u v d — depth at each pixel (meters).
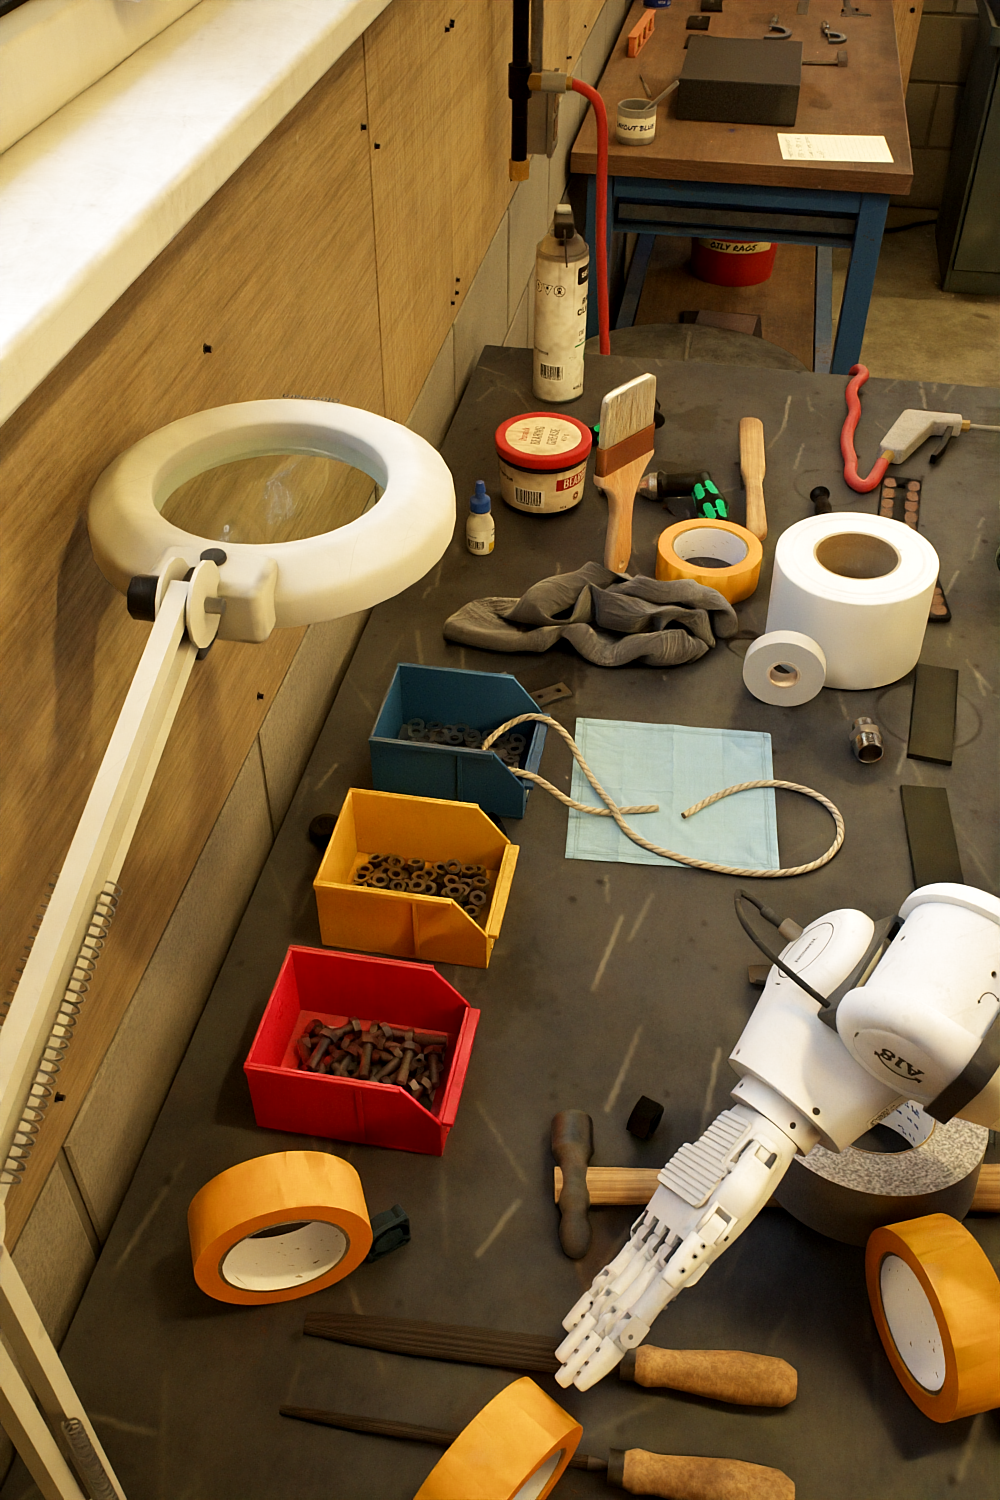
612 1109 0.986
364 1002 1.025
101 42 0.878
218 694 1.030
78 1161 0.876
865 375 1.774
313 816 1.208
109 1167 0.930
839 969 0.760
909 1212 0.852
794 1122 0.761
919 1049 0.695
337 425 0.784
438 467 0.755
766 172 2.490
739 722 1.303
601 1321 0.751
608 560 1.453
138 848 0.912
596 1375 0.720
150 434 0.770
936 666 1.357
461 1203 0.931
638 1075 1.008
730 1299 0.881
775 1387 0.813
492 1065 1.014
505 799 1.192
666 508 1.576
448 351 1.710
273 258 1.031
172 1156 0.958
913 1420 0.825
